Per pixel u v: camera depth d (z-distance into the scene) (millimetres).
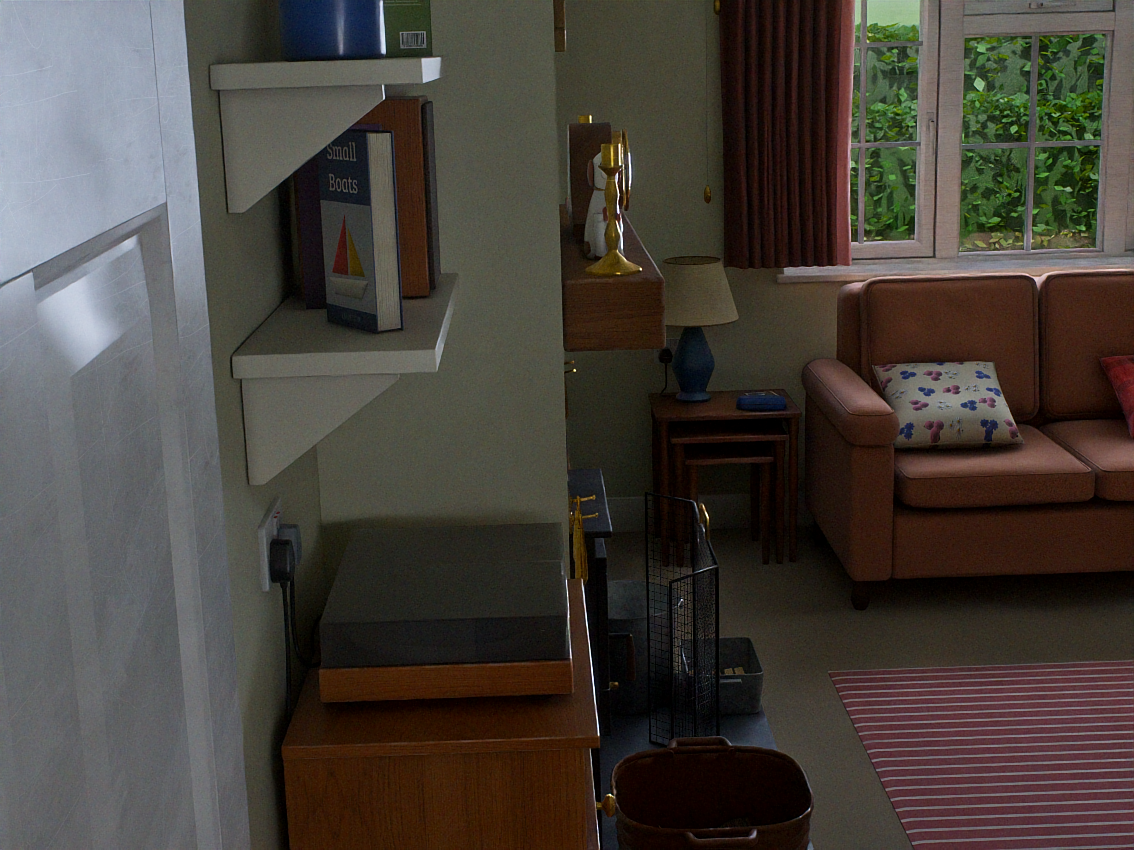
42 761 597
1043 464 4605
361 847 2044
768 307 5422
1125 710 3969
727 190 5298
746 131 5223
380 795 2029
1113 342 5033
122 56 786
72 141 680
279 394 1930
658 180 5316
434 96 2450
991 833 3377
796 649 4447
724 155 5257
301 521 2389
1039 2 5347
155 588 829
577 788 2032
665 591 4134
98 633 705
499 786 2029
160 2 888
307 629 2413
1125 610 4671
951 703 4042
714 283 5103
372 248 1957
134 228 810
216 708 973
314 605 2495
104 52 747
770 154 5205
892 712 3998
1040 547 4627
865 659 4361
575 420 5496
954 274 5054
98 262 771
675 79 5243
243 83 1798
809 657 4387
